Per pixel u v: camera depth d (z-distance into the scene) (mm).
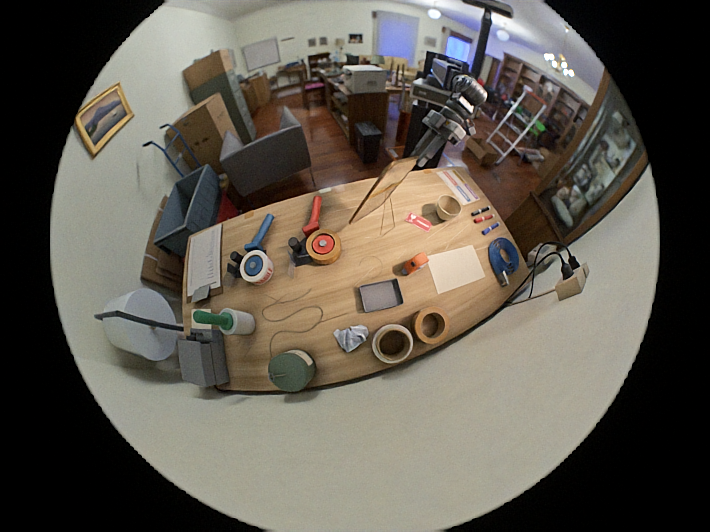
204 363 298
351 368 418
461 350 355
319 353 439
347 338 455
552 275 388
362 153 1808
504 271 513
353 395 316
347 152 2031
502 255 566
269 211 675
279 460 83
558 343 107
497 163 2010
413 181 741
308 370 347
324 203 685
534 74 1692
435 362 361
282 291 526
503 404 92
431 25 2525
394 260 572
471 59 3633
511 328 290
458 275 538
